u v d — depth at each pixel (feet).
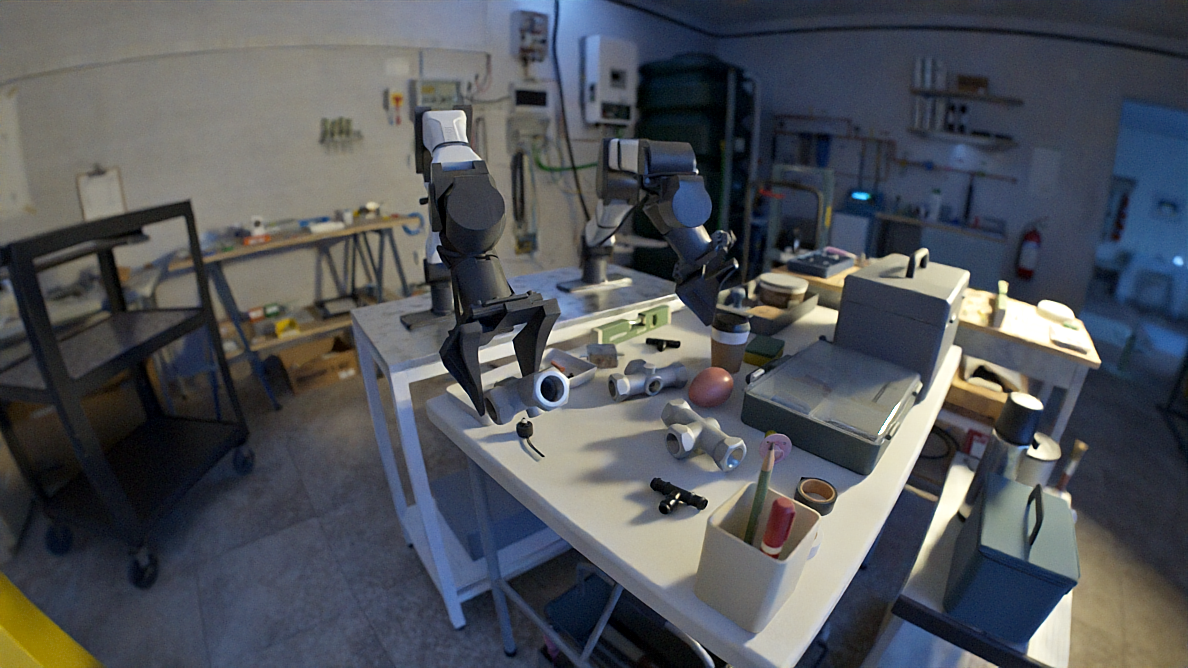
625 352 2.957
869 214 11.471
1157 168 12.498
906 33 9.858
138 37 4.606
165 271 6.152
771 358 2.711
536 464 1.893
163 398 5.715
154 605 3.057
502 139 10.123
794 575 1.158
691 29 13.089
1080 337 2.693
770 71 13.174
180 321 3.947
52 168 4.300
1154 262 12.915
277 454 5.528
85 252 3.293
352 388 7.354
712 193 11.823
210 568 3.630
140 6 4.424
